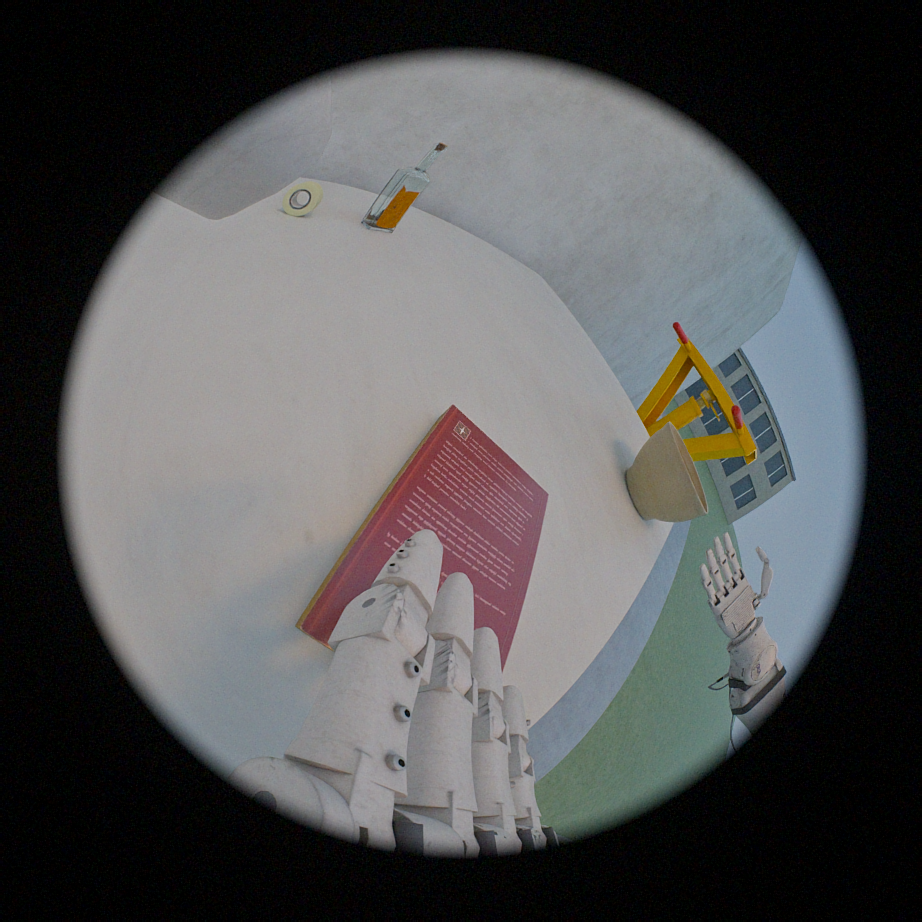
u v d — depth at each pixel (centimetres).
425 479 17.5
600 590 26.1
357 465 17.4
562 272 103.5
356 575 12.4
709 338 225.8
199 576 8.8
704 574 30.0
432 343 28.4
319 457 16.0
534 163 53.0
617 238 88.5
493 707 5.7
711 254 98.5
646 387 301.0
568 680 18.2
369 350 22.6
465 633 6.6
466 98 26.7
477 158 49.5
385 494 16.2
